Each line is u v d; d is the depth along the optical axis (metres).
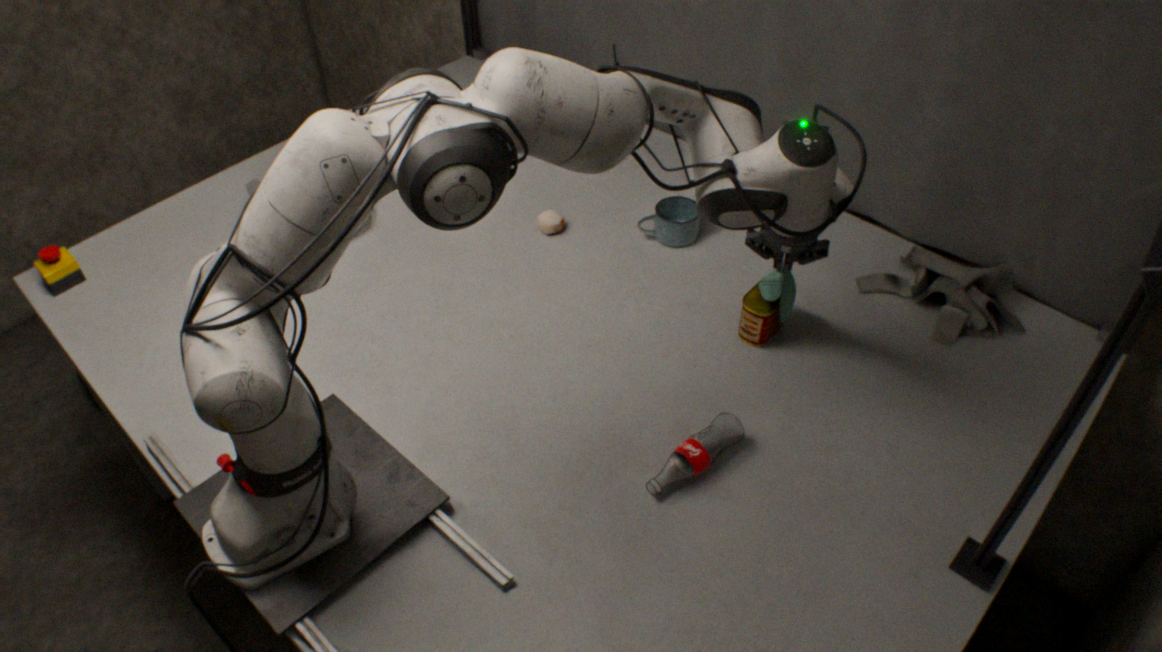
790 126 0.950
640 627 1.021
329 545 1.085
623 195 1.710
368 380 1.348
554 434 1.254
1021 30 1.222
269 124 3.043
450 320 1.448
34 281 1.573
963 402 1.269
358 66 2.870
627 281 1.509
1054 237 1.360
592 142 0.845
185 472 1.193
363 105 0.838
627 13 1.800
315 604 1.028
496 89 0.797
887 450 1.207
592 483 1.185
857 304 1.444
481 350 1.391
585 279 1.517
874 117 1.496
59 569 1.966
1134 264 1.278
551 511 1.153
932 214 1.513
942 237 1.534
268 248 0.806
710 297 1.470
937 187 1.473
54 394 2.411
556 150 0.844
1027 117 1.296
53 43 2.332
